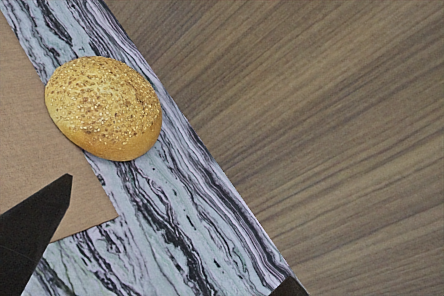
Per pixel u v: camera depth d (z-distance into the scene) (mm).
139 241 347
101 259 326
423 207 335
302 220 391
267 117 378
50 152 335
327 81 343
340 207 369
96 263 323
